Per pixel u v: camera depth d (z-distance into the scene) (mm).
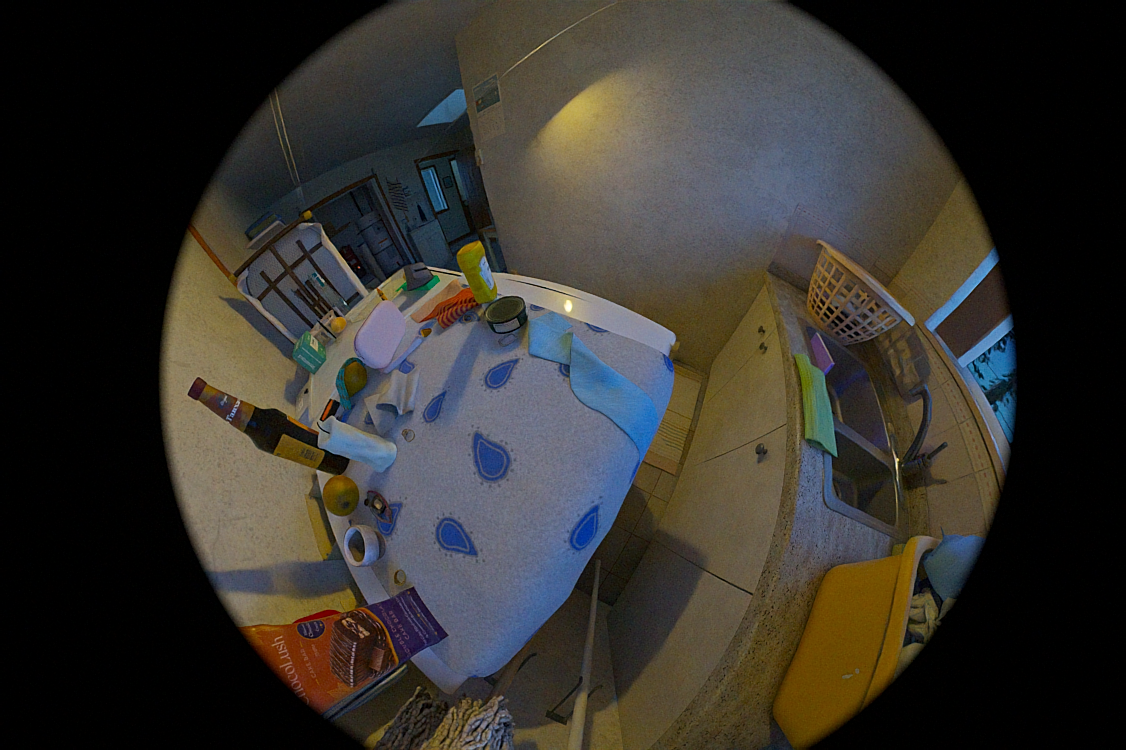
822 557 138
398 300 514
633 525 921
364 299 588
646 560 666
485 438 243
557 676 188
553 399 275
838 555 126
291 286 275
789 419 321
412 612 89
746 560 247
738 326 1012
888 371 285
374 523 159
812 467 233
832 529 158
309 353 312
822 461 234
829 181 241
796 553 159
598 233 1070
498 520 187
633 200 811
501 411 266
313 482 217
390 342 328
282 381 264
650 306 1309
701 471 721
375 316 281
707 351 1309
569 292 431
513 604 132
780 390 428
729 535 347
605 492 214
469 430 248
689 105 321
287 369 313
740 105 229
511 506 196
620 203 856
